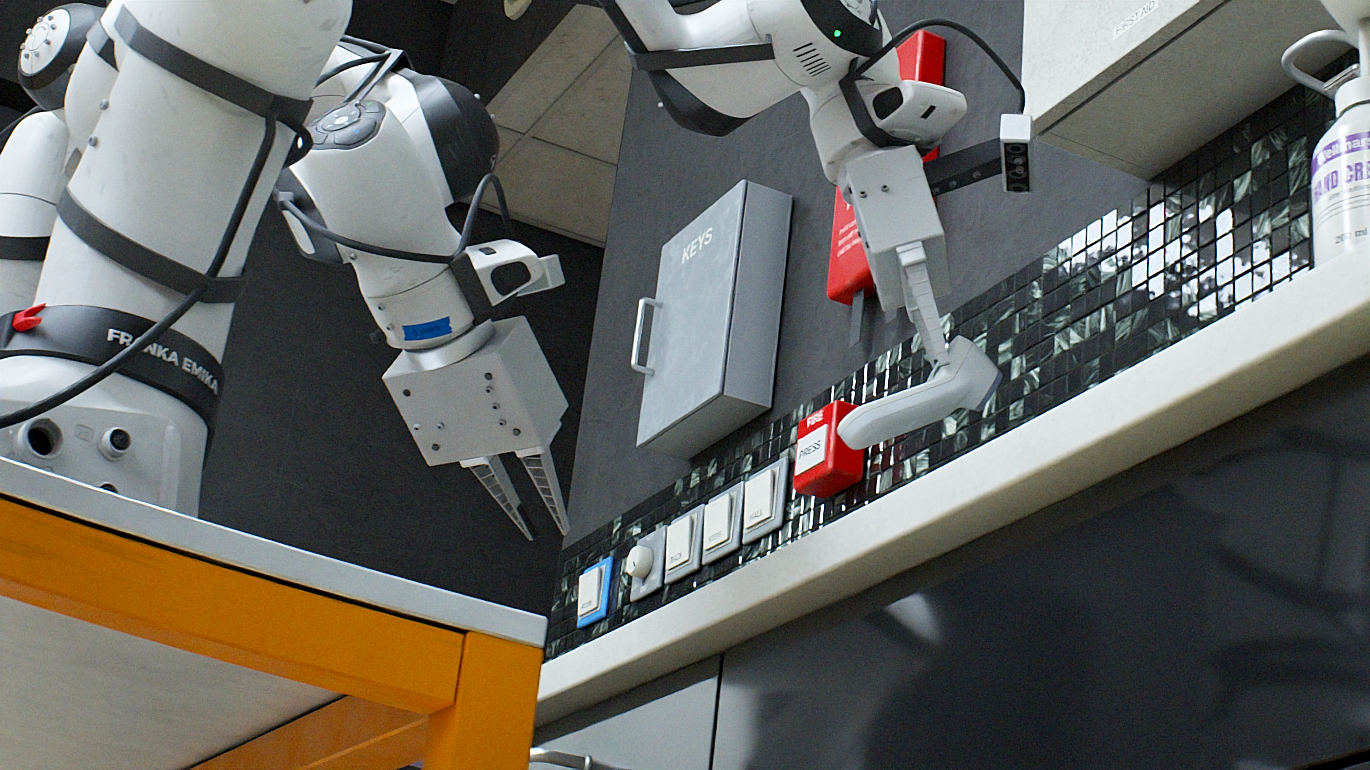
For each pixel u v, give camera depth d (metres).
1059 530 0.974
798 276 2.606
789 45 1.664
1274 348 0.828
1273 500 0.841
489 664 0.916
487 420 1.562
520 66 4.132
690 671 1.283
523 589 4.315
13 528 0.821
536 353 1.585
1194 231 1.863
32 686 1.160
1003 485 0.977
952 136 2.360
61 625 1.012
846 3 1.681
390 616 0.902
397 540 4.215
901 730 1.036
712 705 1.238
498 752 0.899
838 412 2.277
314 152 1.488
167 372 1.029
